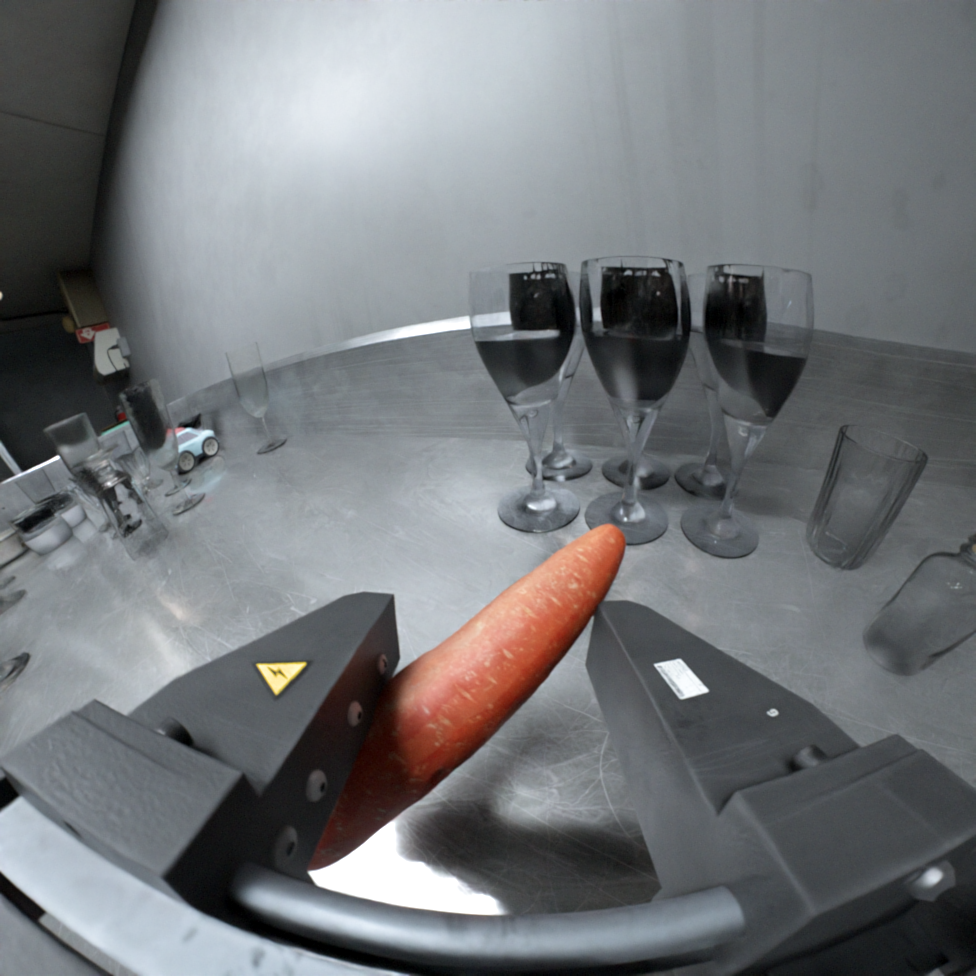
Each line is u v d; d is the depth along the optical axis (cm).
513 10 15.7
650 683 5.3
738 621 15.7
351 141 29.7
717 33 12.0
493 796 10.3
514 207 30.1
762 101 13.8
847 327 20.7
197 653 17.0
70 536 36.5
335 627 7.2
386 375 46.2
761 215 19.9
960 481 17.8
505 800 10.1
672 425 34.1
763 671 12.4
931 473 19.5
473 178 29.3
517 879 7.0
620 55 15.9
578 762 11.3
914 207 12.2
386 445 48.4
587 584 8.9
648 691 5.1
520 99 21.8
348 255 40.6
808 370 23.6
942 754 5.3
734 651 14.1
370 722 6.6
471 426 45.1
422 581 23.6
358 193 34.4
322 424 57.4
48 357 149.9
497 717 7.2
